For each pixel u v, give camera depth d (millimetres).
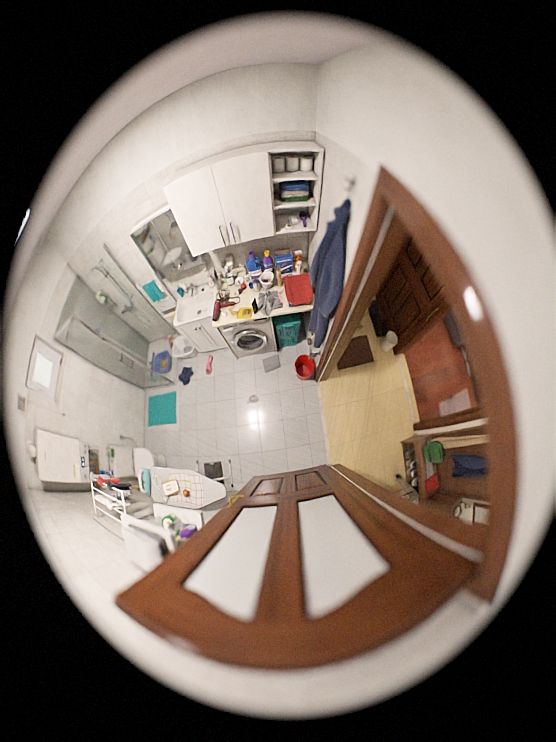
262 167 765
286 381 2396
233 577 362
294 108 556
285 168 928
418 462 1645
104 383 1423
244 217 1061
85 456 775
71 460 567
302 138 770
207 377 2426
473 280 197
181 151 629
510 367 132
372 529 502
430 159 178
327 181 830
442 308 1355
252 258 1584
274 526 717
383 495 819
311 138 771
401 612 123
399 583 206
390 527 463
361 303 943
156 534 464
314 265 1070
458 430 1214
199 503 1182
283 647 116
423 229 297
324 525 679
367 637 101
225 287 1790
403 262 1857
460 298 242
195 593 239
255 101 477
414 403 2251
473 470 883
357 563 365
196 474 1263
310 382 2387
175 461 2042
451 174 147
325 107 468
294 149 694
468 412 1121
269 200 983
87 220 523
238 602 255
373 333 2606
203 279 1827
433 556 220
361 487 1069
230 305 1683
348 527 604
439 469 1488
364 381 2376
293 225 1275
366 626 129
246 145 765
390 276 2232
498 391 159
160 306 1832
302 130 713
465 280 218
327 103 431
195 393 2352
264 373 2433
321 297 1192
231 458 2090
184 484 1226
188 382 2378
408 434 2118
